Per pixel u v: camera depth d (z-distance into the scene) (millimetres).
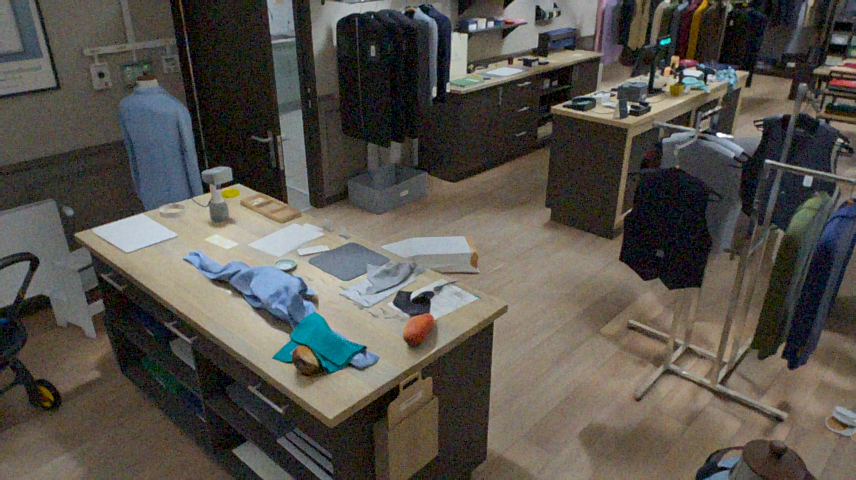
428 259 4614
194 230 3153
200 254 2853
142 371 3461
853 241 3011
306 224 3216
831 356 3800
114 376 3612
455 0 6201
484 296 2610
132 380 3393
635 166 5061
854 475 2990
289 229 3164
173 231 3142
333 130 5575
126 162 4334
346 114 5458
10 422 3284
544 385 3552
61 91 3921
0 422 3284
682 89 5432
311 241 3050
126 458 3066
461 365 2519
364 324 2427
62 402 3419
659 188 2922
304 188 6132
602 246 5064
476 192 6057
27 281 2992
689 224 2884
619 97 5308
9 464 3033
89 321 3873
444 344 2315
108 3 3965
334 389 2092
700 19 6843
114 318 3337
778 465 1210
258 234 3115
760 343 2988
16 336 3134
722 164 2899
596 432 3229
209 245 3009
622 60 11283
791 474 1196
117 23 4037
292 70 8311
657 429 3250
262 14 3666
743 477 1244
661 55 7216
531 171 6566
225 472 2989
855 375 3643
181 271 2787
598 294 4416
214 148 4613
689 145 2860
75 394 3476
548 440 3179
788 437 3205
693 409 3383
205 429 3070
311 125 5389
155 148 3758
